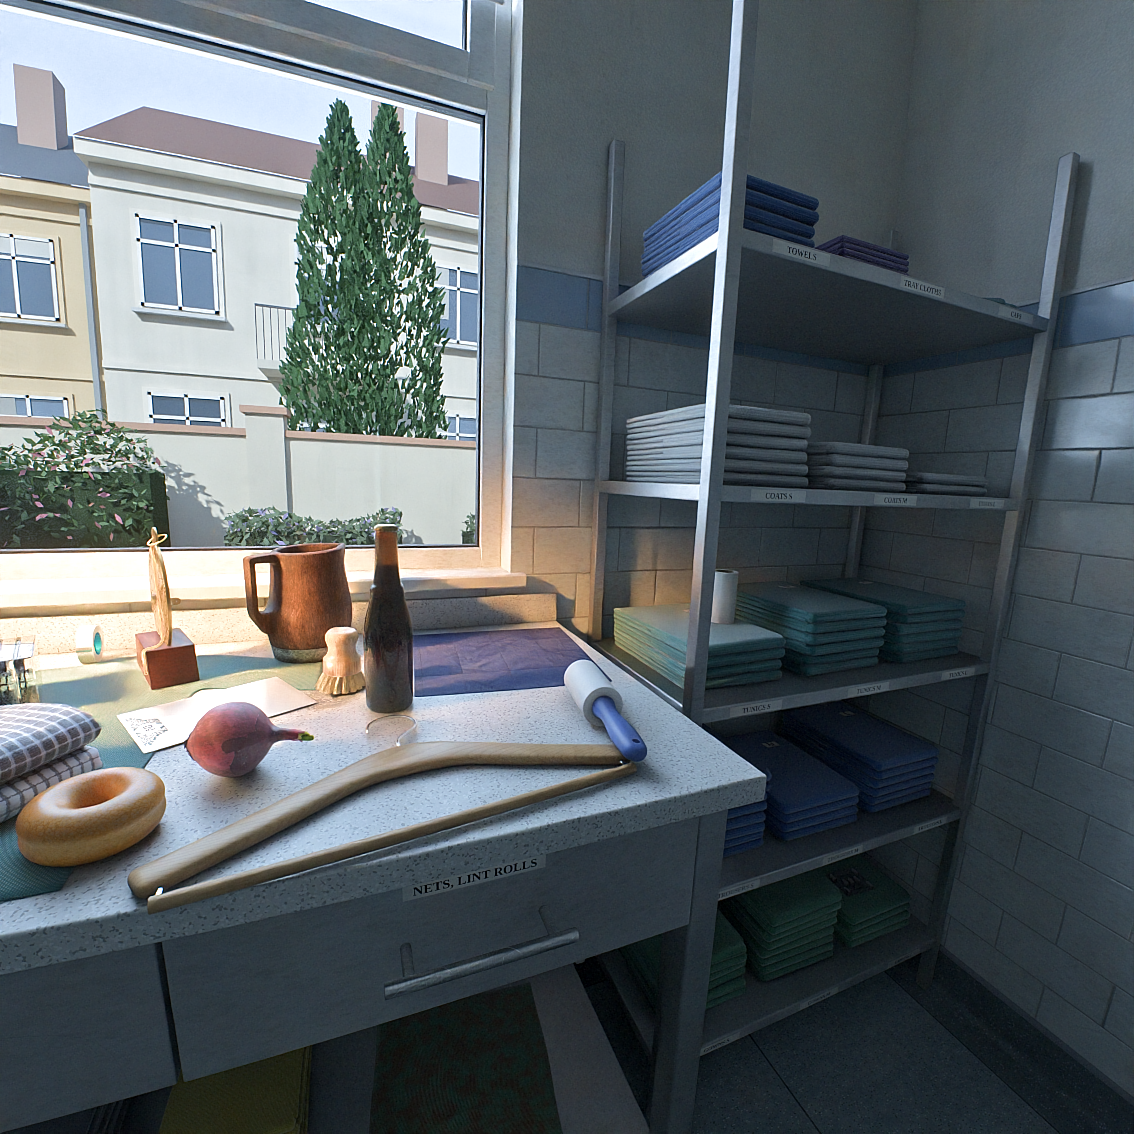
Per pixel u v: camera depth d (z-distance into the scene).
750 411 0.829
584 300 1.049
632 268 1.075
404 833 0.424
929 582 1.275
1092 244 0.956
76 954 0.337
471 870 0.438
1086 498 0.984
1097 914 0.976
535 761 0.550
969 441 1.178
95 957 0.364
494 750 0.556
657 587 1.232
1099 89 0.929
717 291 0.726
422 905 0.455
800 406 1.299
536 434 1.061
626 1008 1.053
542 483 1.082
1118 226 0.919
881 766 1.119
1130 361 0.915
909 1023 1.173
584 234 1.026
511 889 0.486
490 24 0.953
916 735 1.315
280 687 0.720
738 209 0.700
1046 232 1.022
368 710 0.668
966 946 1.205
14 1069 0.355
